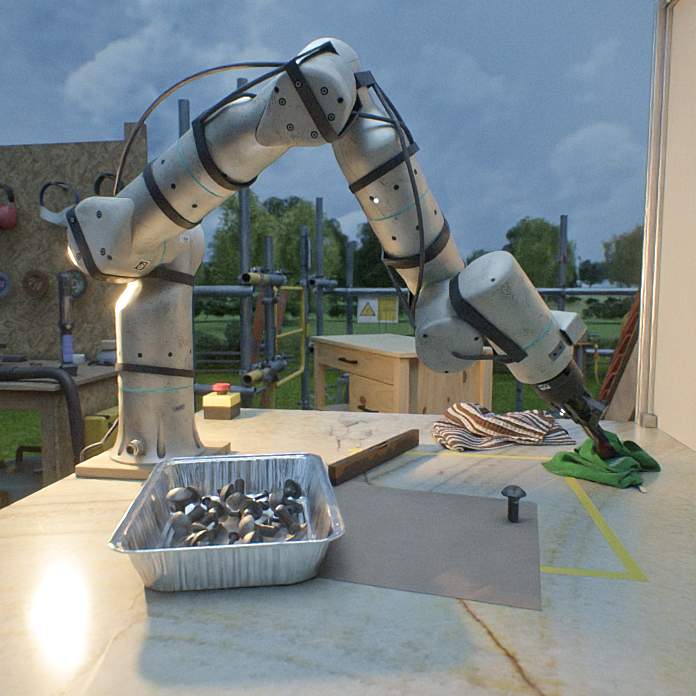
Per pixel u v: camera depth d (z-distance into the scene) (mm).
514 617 556
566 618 554
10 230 2488
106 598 590
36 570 649
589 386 22461
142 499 720
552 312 927
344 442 1199
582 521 788
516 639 521
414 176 862
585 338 4182
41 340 2510
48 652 502
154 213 868
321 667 482
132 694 449
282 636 525
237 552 593
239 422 1382
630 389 1843
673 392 1239
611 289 4176
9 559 675
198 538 664
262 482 887
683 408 1187
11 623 545
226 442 1127
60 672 475
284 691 453
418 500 864
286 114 745
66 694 449
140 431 987
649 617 556
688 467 1030
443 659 492
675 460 1072
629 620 551
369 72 855
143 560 583
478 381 2154
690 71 1179
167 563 587
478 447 1147
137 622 547
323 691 453
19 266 2496
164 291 988
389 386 2067
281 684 461
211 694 449
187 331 1018
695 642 516
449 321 862
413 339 2530
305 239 3813
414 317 983
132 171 2377
